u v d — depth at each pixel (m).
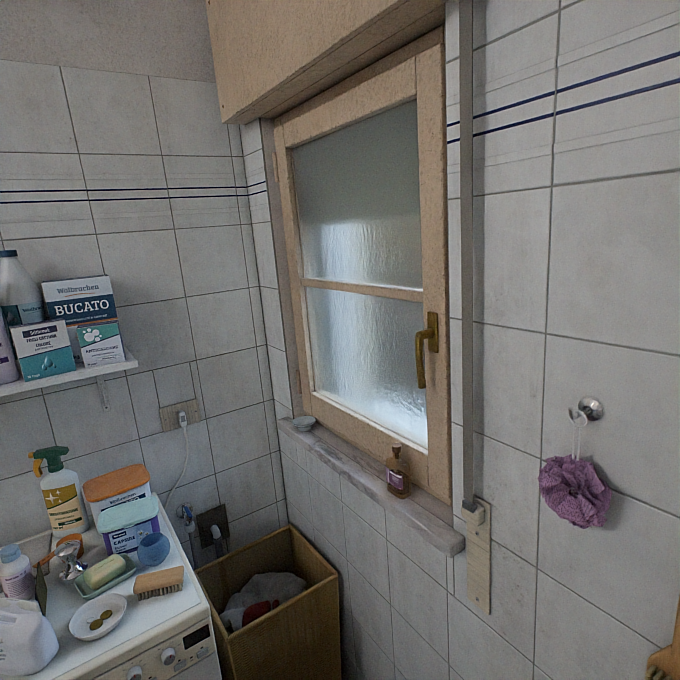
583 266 0.575
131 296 1.267
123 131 1.189
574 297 0.593
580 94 0.537
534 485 0.710
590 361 0.593
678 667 0.545
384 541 1.135
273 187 1.300
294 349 1.430
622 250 0.533
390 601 1.174
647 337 0.529
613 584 0.631
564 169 0.571
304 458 1.456
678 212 0.480
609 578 0.634
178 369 1.375
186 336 1.371
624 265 0.534
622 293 0.543
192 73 1.265
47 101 1.091
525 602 0.776
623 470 0.586
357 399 1.194
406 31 0.755
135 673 0.841
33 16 1.057
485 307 0.719
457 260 0.748
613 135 0.515
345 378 1.225
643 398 0.547
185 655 0.911
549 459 0.634
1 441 1.155
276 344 1.458
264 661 1.304
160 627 0.878
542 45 0.563
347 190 1.043
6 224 1.087
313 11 0.816
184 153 1.281
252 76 1.063
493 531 0.806
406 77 0.793
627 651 0.635
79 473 1.270
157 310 1.312
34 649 0.789
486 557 0.825
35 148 1.093
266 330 1.505
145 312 1.295
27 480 1.202
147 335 1.308
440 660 1.033
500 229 0.666
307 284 1.268
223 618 1.354
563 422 0.644
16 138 1.071
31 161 1.093
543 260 0.619
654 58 0.471
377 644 1.286
